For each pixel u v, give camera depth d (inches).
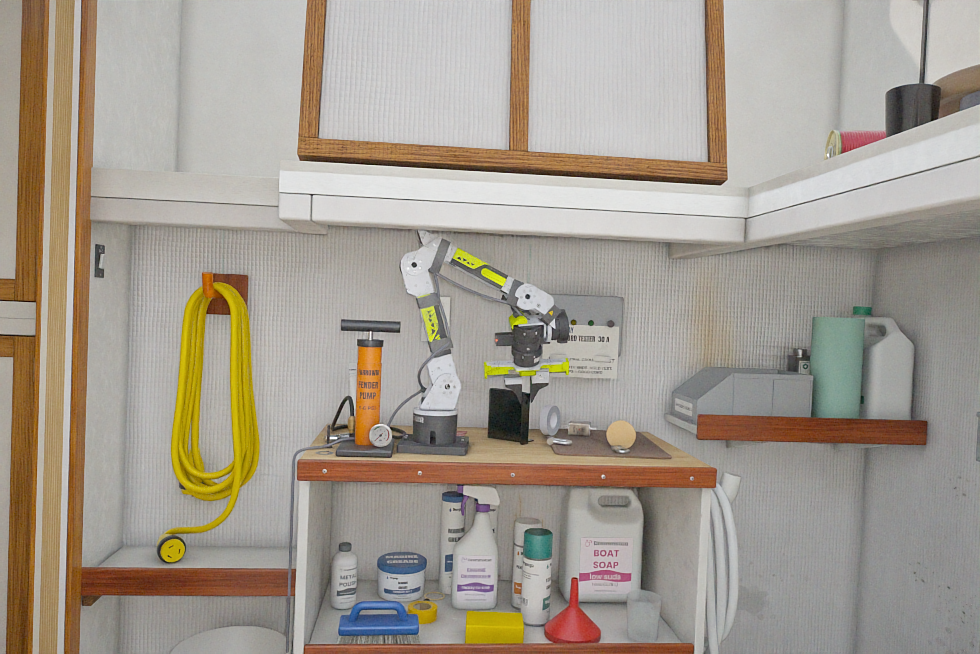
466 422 75.36
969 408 64.94
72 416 60.41
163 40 78.46
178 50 83.31
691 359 77.39
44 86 59.49
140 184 61.90
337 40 57.27
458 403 75.21
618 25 59.85
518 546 68.53
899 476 73.90
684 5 60.70
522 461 59.22
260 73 85.03
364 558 74.76
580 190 57.08
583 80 58.85
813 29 91.12
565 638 61.54
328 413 74.02
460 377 75.16
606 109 58.70
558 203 56.95
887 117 46.26
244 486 73.44
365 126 56.51
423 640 61.54
